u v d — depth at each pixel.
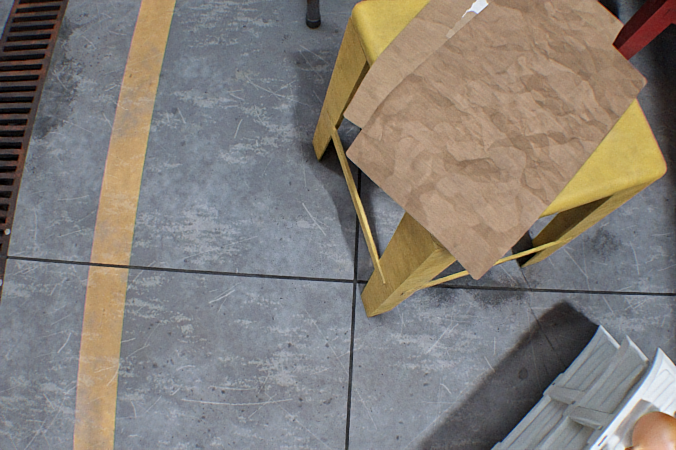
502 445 0.778
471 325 0.870
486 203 0.445
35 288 0.861
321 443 0.820
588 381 0.848
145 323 0.855
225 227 0.896
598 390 0.734
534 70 0.477
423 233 0.489
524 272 0.893
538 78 0.475
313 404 0.834
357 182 0.921
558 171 0.455
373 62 0.485
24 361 0.831
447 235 0.441
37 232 0.884
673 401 0.611
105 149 0.923
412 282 0.625
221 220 0.899
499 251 0.445
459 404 0.840
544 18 0.492
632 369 0.732
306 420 0.828
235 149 0.929
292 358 0.850
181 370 0.840
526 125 0.463
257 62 0.970
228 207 0.904
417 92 0.466
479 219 0.443
